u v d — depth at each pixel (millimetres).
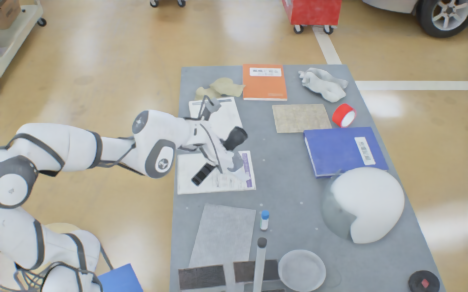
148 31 3920
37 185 2471
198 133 1104
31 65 3485
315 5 3648
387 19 4229
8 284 1965
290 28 3997
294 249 1352
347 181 1312
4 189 764
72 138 903
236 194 1525
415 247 1352
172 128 1075
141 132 1035
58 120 2933
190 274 1267
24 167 803
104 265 2082
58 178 2519
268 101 1939
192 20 4093
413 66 3548
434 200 2424
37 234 889
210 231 1397
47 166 884
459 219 2314
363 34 3954
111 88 3226
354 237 1337
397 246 1357
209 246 1353
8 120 2928
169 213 2344
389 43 3840
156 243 2193
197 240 1369
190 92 1983
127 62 3508
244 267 1288
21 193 790
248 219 1436
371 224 1274
